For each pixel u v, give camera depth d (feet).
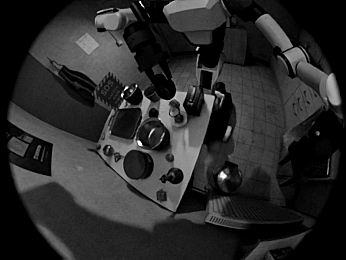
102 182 1.326
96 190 1.015
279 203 1.719
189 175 1.491
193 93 1.559
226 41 3.368
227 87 4.378
